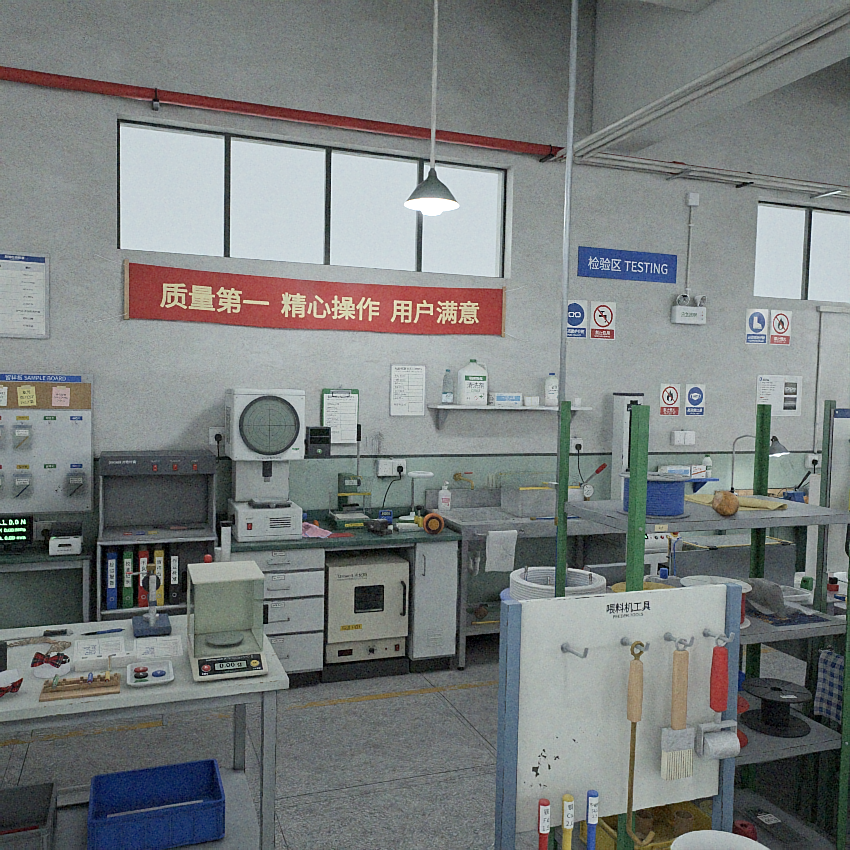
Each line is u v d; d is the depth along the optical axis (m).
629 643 1.229
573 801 1.190
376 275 4.941
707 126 5.725
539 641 1.193
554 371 5.414
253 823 2.634
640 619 1.254
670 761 1.239
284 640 4.241
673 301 5.715
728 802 1.326
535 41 5.219
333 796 3.203
